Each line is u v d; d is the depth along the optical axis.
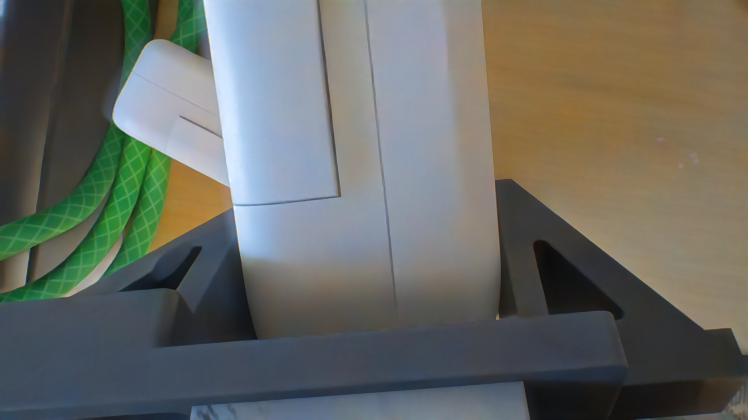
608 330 0.075
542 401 0.080
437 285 0.109
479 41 0.106
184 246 0.116
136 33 0.358
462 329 0.078
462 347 0.076
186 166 0.374
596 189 0.351
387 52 0.103
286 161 0.103
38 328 0.085
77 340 0.083
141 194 0.363
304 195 0.104
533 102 0.353
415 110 0.104
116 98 0.393
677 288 0.349
